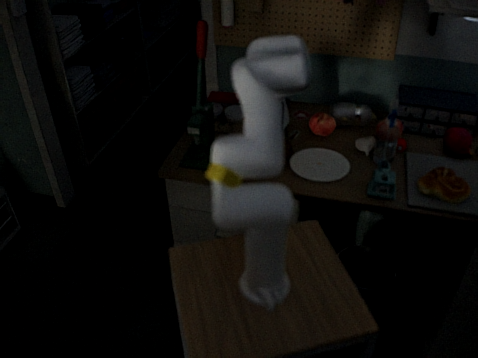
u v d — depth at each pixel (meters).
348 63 1.791
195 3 5.242
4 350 2.025
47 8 2.364
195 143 1.569
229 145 0.974
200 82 1.503
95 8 2.802
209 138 1.640
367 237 2.282
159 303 2.225
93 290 2.297
